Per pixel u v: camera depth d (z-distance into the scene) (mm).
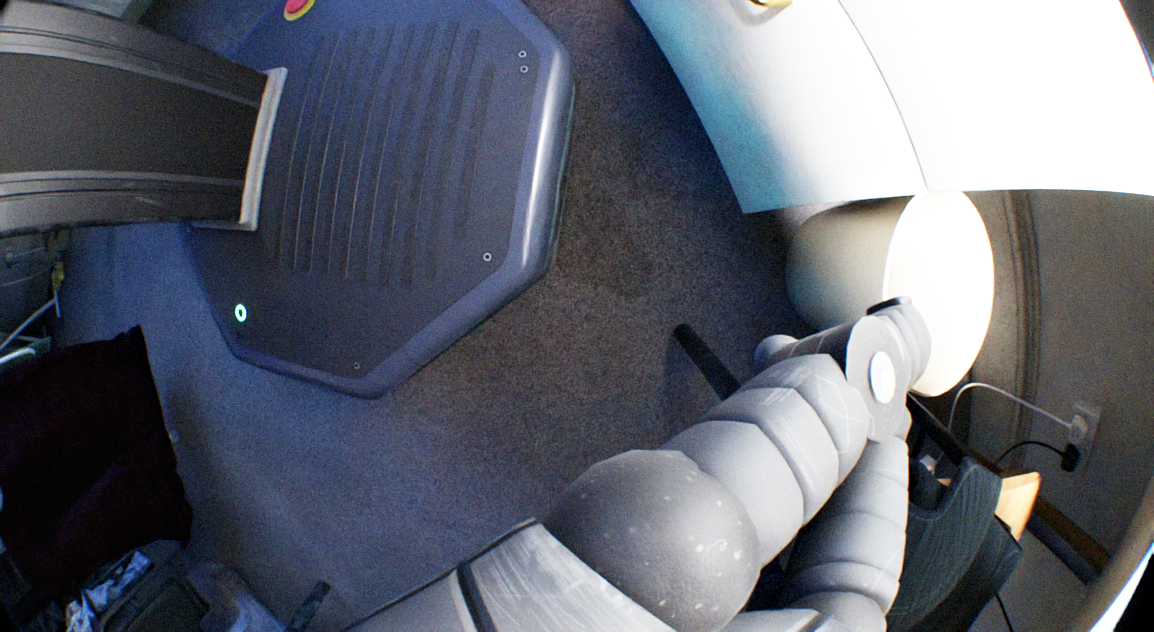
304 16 298
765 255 564
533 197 327
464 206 326
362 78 311
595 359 600
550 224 384
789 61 230
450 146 319
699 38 339
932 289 409
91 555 201
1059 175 53
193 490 728
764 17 223
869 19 130
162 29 506
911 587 96
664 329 589
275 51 305
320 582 723
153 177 186
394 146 321
